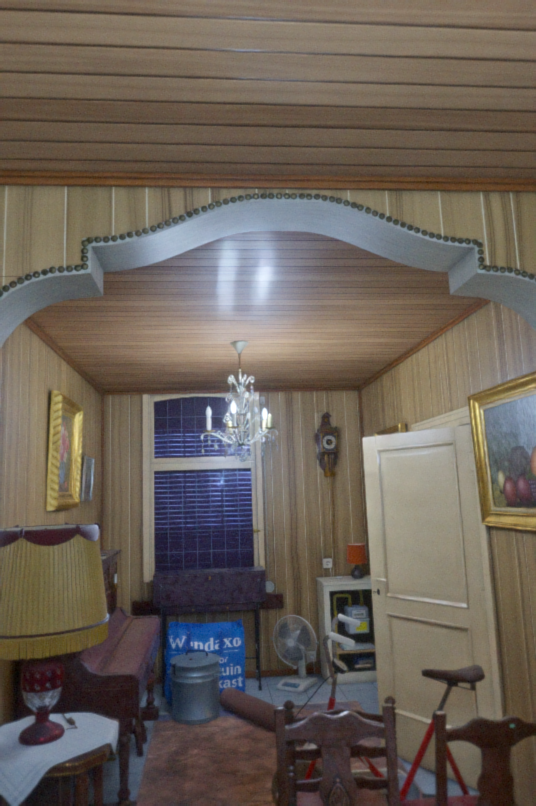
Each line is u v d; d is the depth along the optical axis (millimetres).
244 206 1936
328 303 3248
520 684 2985
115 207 1872
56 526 2743
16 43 1320
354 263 2683
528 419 2823
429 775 3504
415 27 1315
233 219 2010
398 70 1449
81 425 4421
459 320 3573
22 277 1811
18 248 1824
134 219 1872
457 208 1980
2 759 2217
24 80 1438
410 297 3195
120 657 3388
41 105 1531
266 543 5659
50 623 2271
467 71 1461
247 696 4518
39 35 1300
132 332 3686
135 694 3043
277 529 5688
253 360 4593
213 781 3510
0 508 2878
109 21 1268
